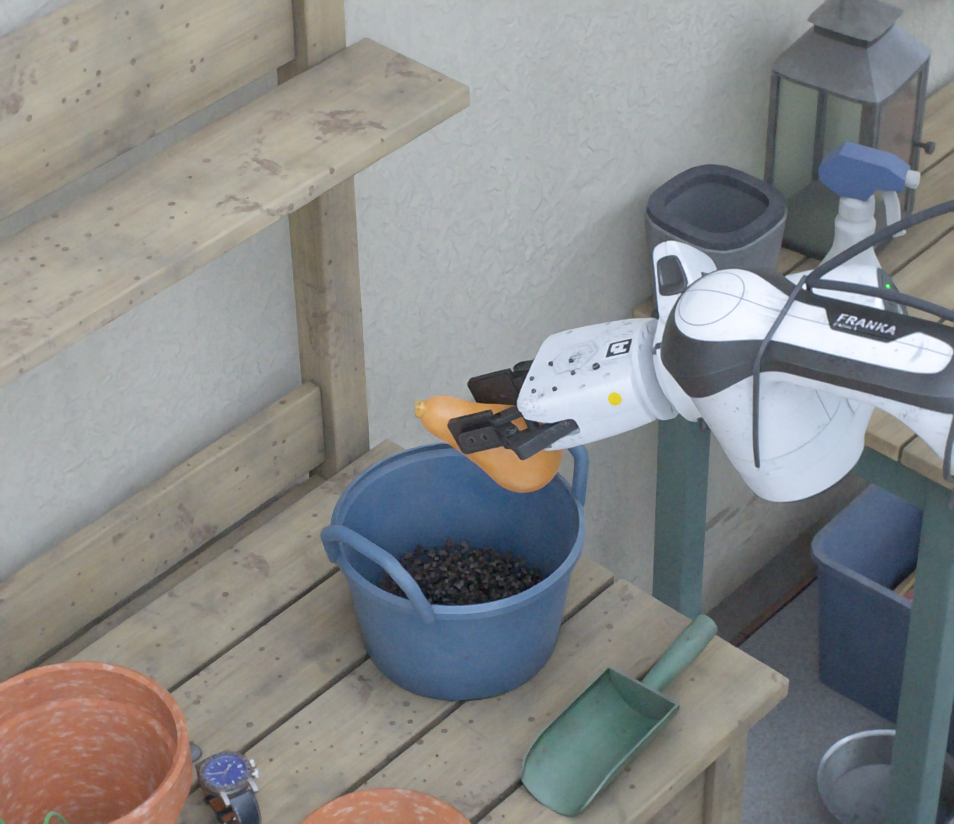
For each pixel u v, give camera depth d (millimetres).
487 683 2087
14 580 2101
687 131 2717
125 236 1880
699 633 2102
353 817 1991
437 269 2471
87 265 1852
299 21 2050
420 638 2045
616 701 2088
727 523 3196
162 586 2259
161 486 2192
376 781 2037
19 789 1934
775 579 3407
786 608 3425
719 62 2706
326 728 2084
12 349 1774
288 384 2367
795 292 1628
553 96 2496
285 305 2312
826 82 2650
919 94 2726
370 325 2426
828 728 3248
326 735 2078
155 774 1925
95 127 1931
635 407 1816
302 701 2112
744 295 1645
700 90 2701
